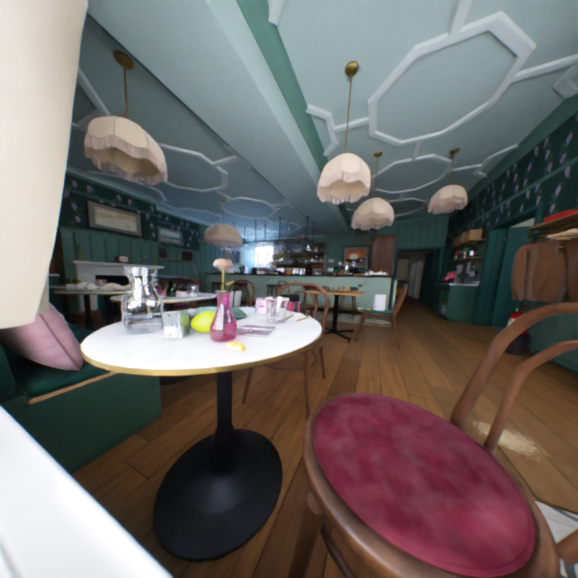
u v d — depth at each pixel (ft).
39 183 1.012
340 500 0.994
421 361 5.430
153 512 1.802
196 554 1.530
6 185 0.917
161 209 13.456
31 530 0.543
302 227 17.711
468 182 10.824
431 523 0.861
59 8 0.995
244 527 1.695
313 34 4.447
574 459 2.487
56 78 1.013
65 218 8.688
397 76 5.256
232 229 11.525
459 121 6.698
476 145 7.901
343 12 4.069
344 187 6.144
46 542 0.520
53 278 8.377
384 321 10.660
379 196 12.905
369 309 7.110
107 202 9.965
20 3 0.883
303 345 1.319
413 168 9.616
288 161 7.418
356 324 9.770
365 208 8.316
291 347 1.250
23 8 0.890
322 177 5.190
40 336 1.959
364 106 6.256
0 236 0.926
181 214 14.694
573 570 1.518
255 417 3.094
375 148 8.230
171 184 9.906
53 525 0.555
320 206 11.919
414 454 1.203
